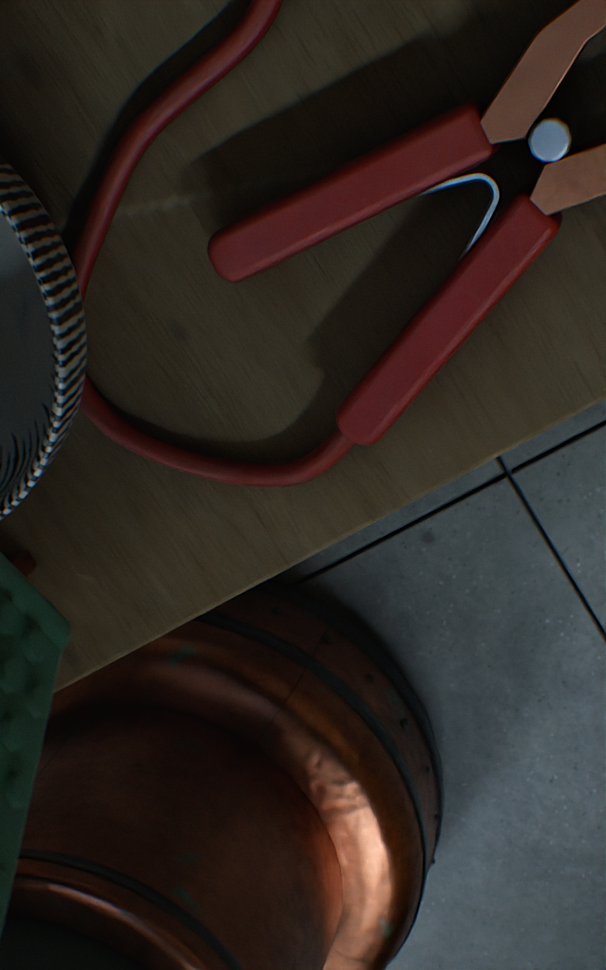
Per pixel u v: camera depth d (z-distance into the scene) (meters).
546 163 0.272
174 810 1.114
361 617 1.376
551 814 1.433
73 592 0.363
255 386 0.324
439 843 1.484
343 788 1.238
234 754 1.209
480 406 0.313
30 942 1.006
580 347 0.302
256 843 1.145
